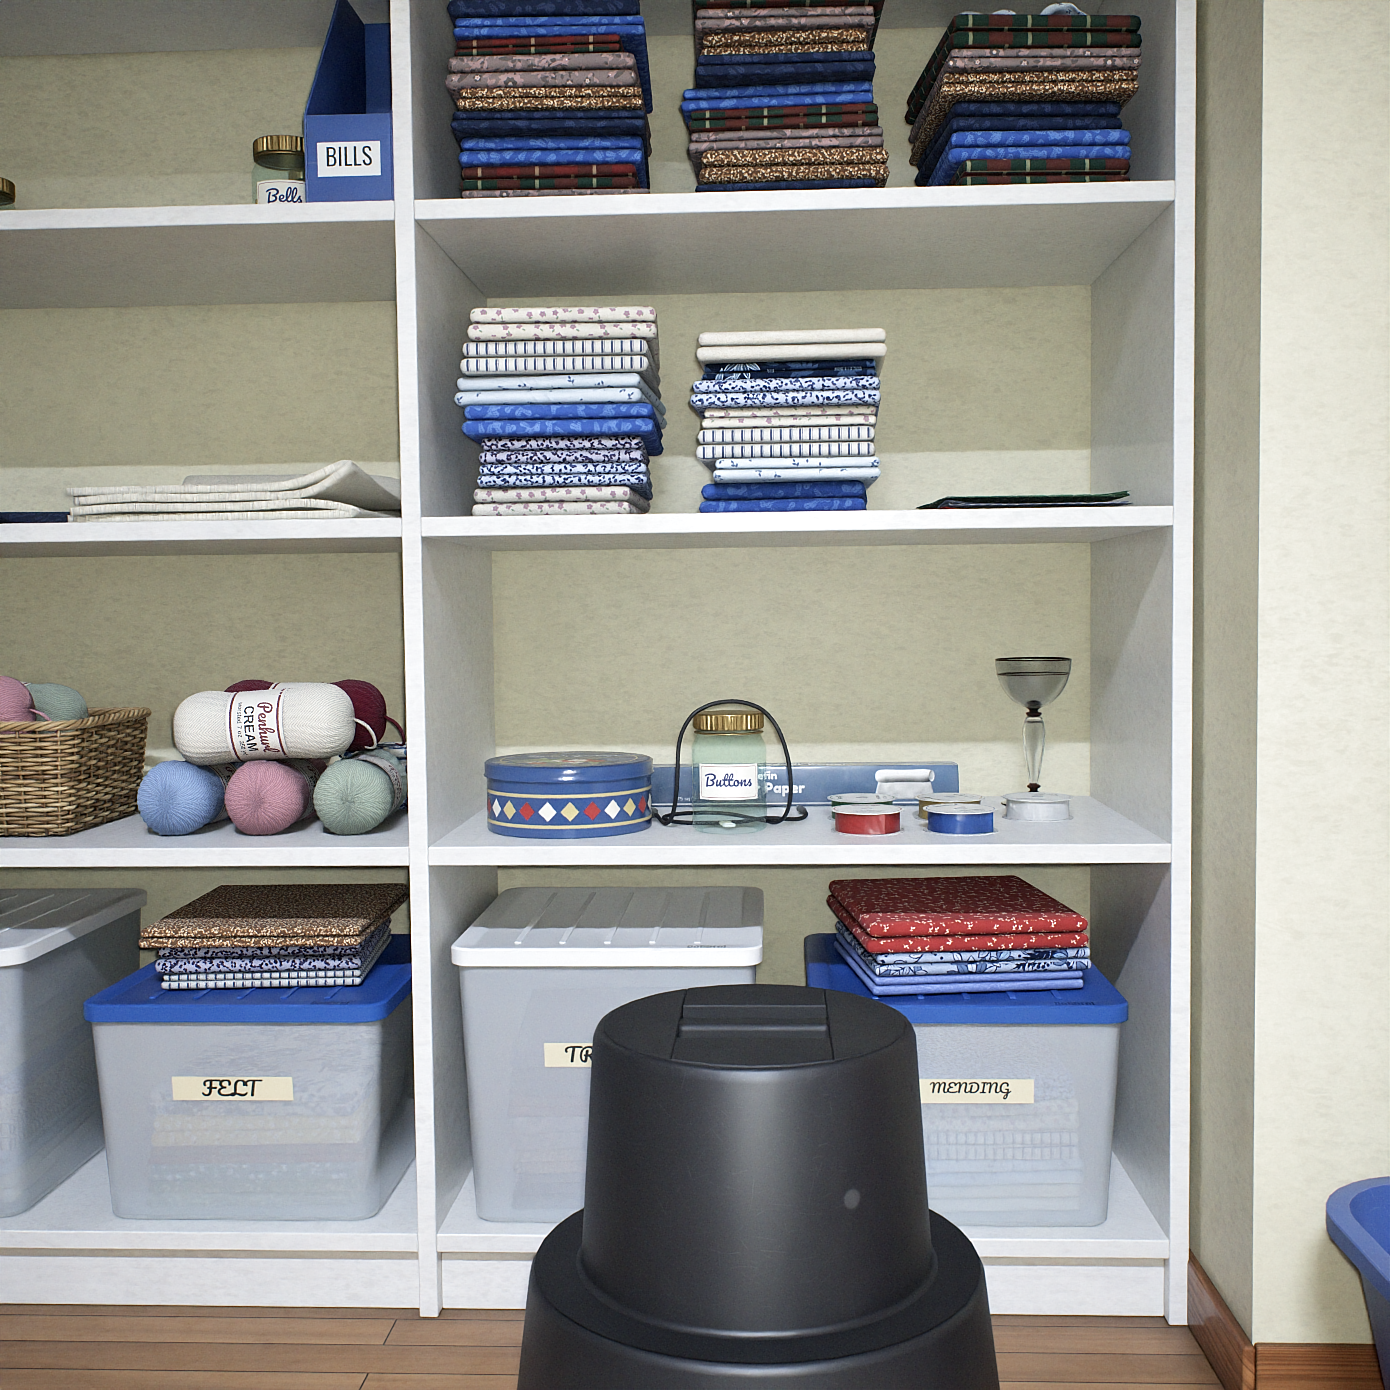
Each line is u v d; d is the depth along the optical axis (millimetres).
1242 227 1397
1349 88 1332
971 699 1965
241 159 1972
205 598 2007
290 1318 1618
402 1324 1601
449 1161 1679
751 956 1592
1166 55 1542
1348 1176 1386
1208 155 1503
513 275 1817
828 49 1569
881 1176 1178
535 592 1985
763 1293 1142
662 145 1945
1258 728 1367
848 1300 1157
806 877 1988
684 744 1986
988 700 1964
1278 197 1341
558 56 1560
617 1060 1202
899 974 1622
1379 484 1350
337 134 1606
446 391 1701
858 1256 1162
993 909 1677
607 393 1587
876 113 1581
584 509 1609
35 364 2000
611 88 1562
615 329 1578
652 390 1735
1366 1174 1385
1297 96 1335
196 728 1669
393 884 1909
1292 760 1367
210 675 2012
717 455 1591
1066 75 1549
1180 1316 1576
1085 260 1774
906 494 1954
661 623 1979
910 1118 1215
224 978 1691
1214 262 1486
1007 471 1946
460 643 1764
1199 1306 1529
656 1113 1169
